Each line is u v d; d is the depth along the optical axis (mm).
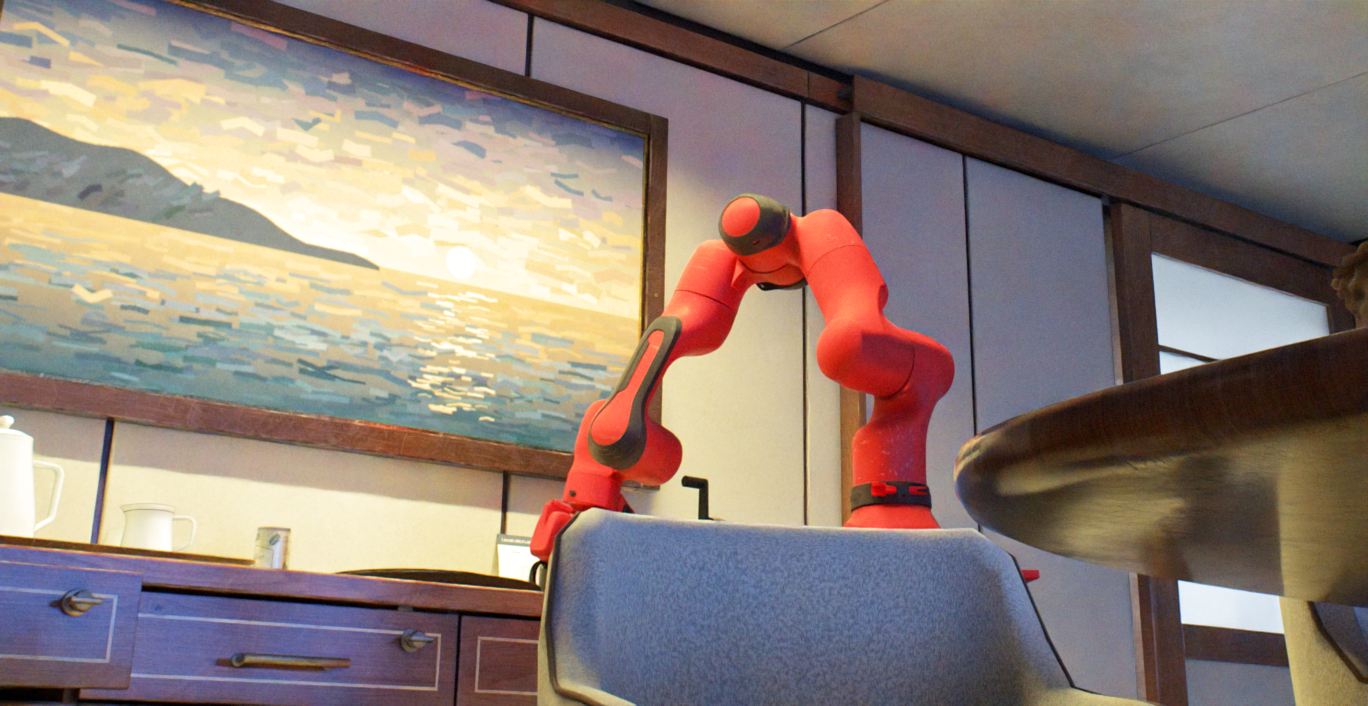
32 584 2058
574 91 3544
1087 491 981
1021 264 4363
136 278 2861
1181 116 4420
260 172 3058
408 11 3376
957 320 4153
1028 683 1638
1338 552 1209
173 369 2859
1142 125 4472
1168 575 1305
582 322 3418
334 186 3145
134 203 2894
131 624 2119
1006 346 4241
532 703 2623
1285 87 4256
